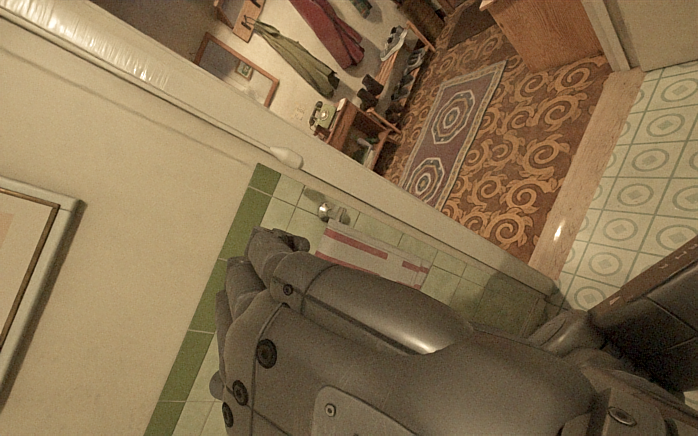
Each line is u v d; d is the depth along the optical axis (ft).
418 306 0.234
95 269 1.415
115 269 1.455
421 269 2.275
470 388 0.188
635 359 0.731
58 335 1.400
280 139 1.662
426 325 0.221
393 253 1.967
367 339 0.230
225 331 0.355
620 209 3.485
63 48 1.202
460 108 6.631
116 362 1.547
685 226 2.979
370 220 2.142
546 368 0.192
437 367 0.202
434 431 0.182
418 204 2.311
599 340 0.769
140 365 1.608
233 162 1.616
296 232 1.873
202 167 1.546
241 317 0.287
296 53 6.867
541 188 4.395
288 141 1.687
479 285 3.009
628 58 3.815
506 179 4.967
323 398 0.221
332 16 7.178
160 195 1.481
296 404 0.238
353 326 0.235
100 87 1.283
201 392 1.793
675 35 3.200
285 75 7.417
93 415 1.548
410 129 8.176
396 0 7.937
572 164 4.133
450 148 6.438
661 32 3.229
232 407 0.291
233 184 1.641
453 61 7.561
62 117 1.245
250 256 0.366
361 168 1.987
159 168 1.454
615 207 3.534
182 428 1.784
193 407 1.789
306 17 6.931
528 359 0.198
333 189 1.958
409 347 0.216
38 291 1.284
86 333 1.454
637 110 3.696
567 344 0.776
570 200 3.978
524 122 5.064
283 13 7.085
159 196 1.480
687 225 2.970
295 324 0.257
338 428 0.214
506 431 0.170
